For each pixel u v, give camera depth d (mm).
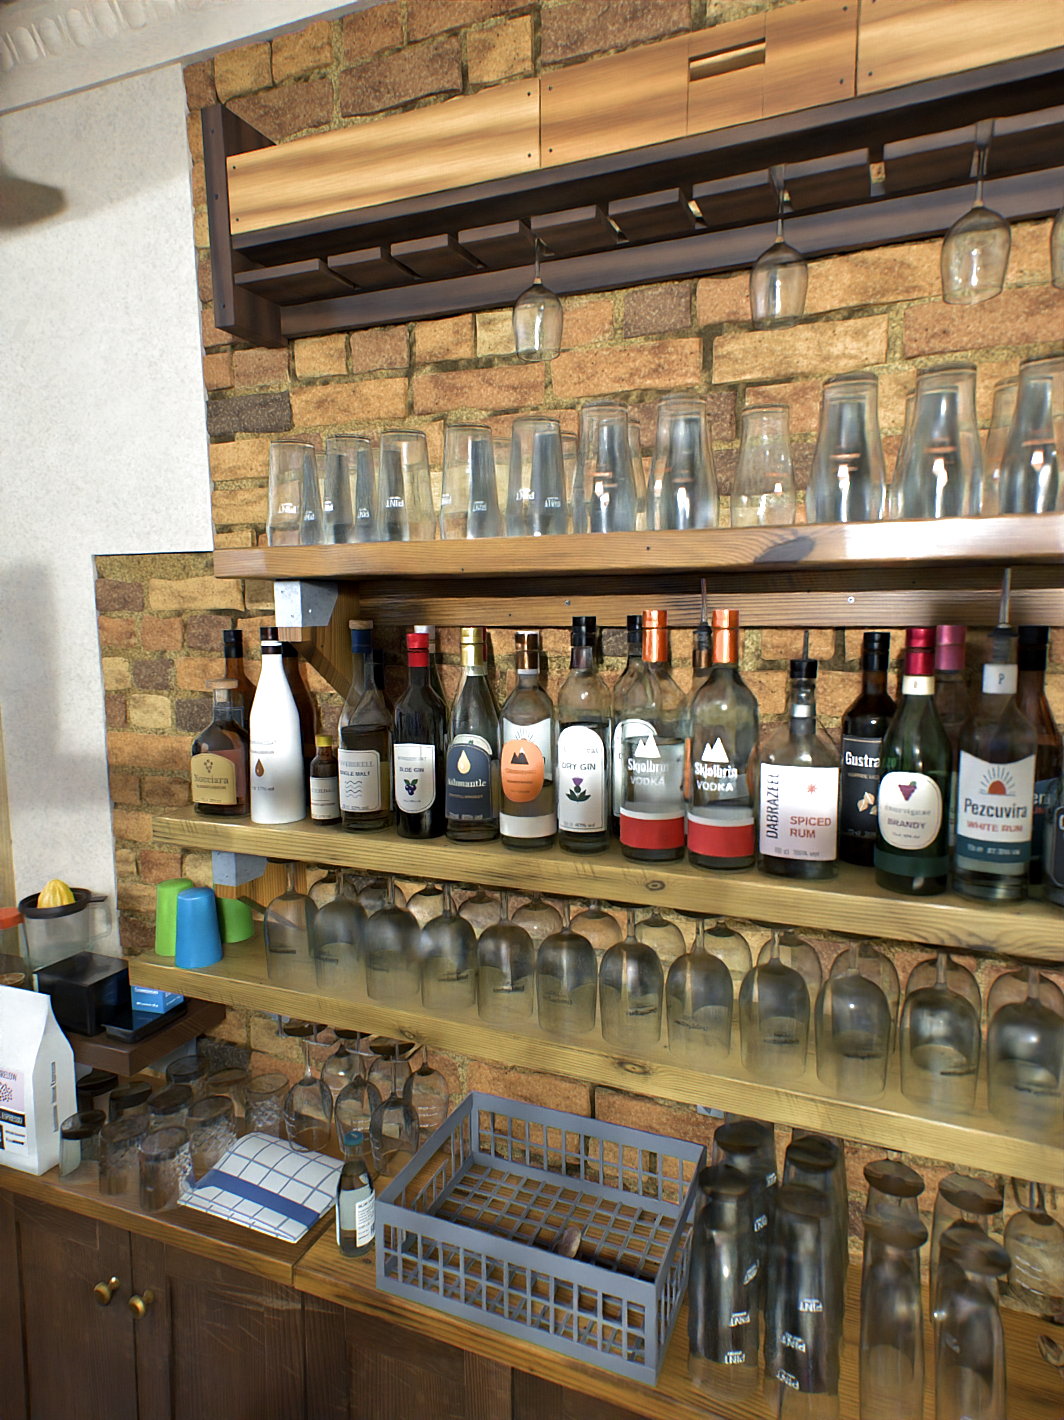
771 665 1243
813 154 1085
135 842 1767
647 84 1089
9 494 1776
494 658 1405
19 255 1689
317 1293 1268
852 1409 1055
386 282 1349
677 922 1331
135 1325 1463
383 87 1360
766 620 1200
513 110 1157
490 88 1298
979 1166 983
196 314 1546
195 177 1516
